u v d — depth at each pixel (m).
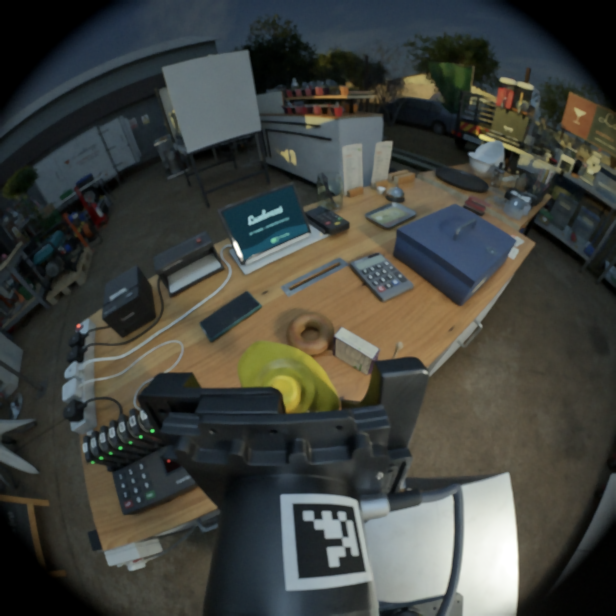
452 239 0.547
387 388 0.083
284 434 0.066
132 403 0.432
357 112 1.989
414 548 0.232
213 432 0.067
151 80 4.006
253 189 2.927
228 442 0.068
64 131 3.366
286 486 0.064
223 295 0.616
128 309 0.513
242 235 0.635
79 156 3.573
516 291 1.477
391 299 0.559
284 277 0.637
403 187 0.971
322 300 0.574
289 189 0.655
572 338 1.143
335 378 0.448
